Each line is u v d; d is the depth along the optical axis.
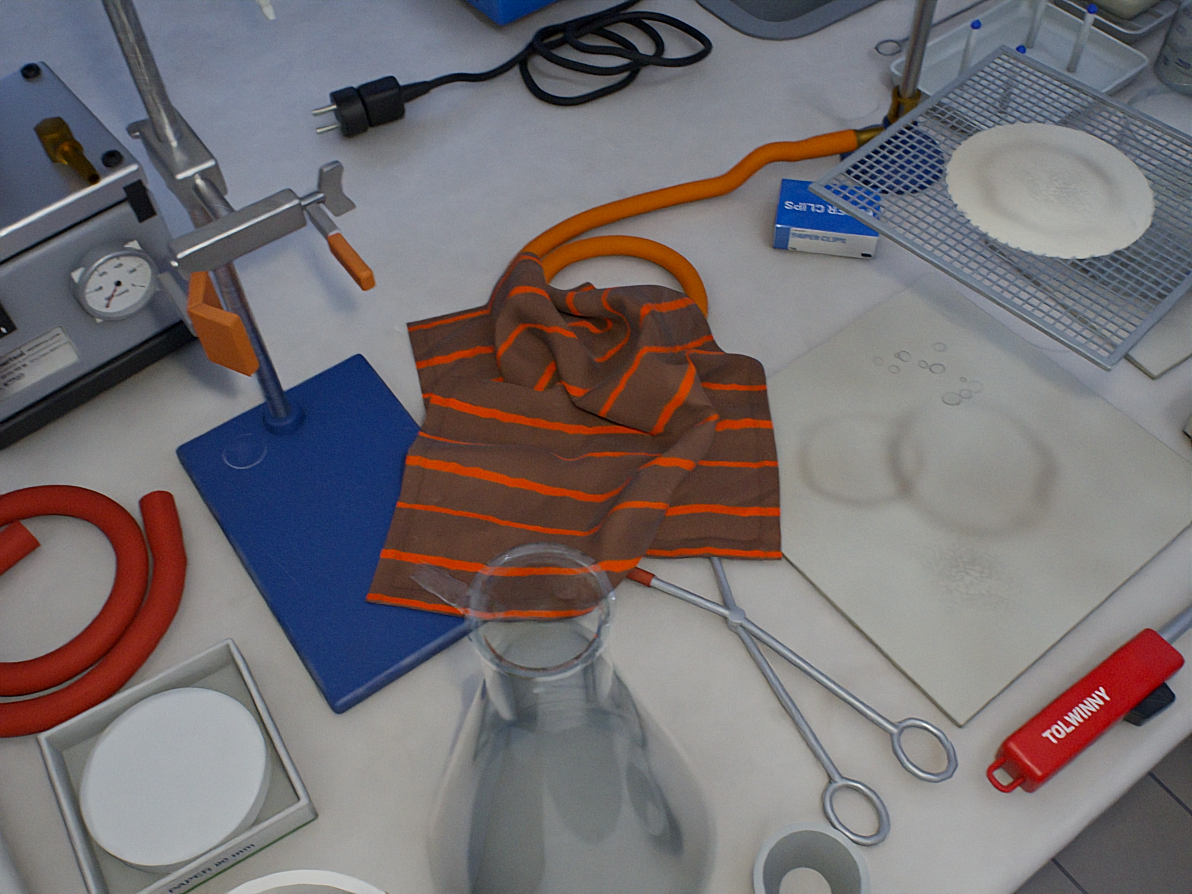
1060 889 1.377
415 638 0.598
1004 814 0.544
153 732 0.564
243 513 0.649
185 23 0.972
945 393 0.695
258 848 0.540
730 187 0.805
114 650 0.593
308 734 0.580
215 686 0.594
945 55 0.903
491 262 0.783
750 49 0.923
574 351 0.675
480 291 0.766
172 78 0.924
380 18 0.966
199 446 0.679
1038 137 0.511
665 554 0.633
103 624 0.602
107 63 0.940
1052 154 0.504
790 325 0.739
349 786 0.563
